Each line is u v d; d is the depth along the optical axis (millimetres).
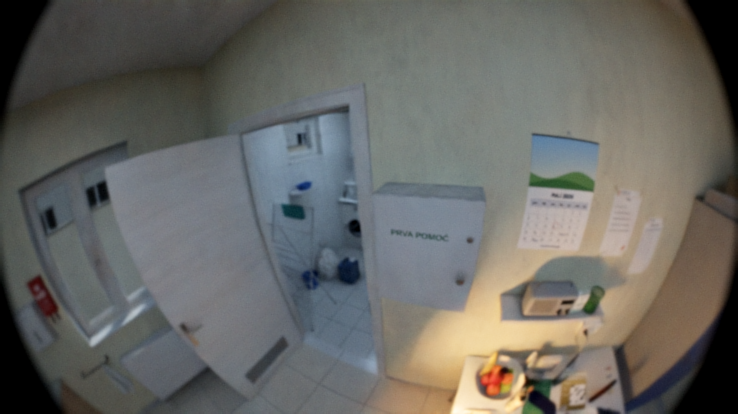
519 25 396
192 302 827
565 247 540
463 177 673
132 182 540
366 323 2019
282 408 1001
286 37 785
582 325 491
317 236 2976
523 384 546
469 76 553
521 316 570
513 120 535
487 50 491
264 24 811
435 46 562
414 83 641
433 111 647
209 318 913
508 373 607
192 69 1126
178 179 801
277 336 1454
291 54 806
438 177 713
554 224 549
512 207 619
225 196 1100
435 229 619
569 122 433
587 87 347
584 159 434
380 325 1090
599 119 357
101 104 432
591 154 412
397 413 997
